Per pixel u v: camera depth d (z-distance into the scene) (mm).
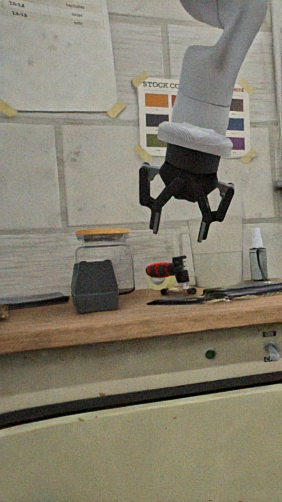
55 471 395
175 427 420
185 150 524
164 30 879
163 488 416
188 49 487
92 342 399
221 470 430
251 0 443
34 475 391
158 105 868
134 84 857
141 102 860
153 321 413
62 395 413
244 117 911
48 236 814
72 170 828
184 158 529
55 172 821
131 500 409
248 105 913
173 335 440
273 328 466
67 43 830
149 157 860
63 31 829
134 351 430
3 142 802
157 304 530
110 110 844
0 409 402
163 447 417
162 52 877
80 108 831
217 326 428
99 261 496
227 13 447
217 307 465
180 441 421
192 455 424
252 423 439
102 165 841
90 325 400
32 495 391
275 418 445
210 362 449
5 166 801
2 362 402
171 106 874
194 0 456
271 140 929
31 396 407
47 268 812
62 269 819
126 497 408
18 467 388
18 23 813
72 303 635
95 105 838
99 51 843
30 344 387
